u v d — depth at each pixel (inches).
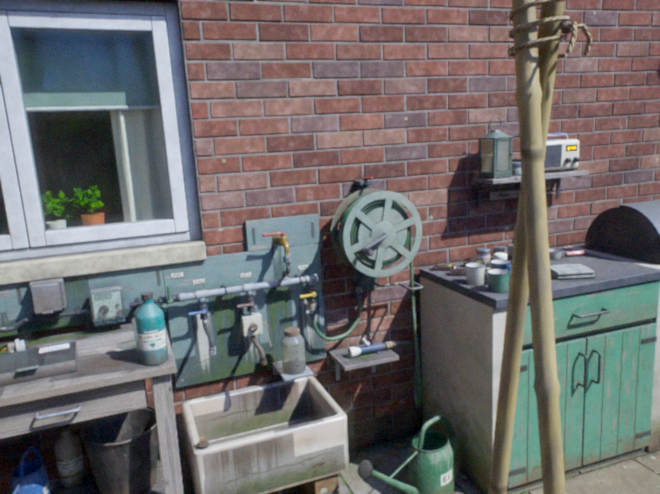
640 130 122.37
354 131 99.02
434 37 101.14
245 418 97.72
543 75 12.23
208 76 88.47
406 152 103.23
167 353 74.05
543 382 12.42
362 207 92.48
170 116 89.29
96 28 83.55
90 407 71.01
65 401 69.81
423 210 106.73
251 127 92.28
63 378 70.25
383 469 104.25
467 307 93.76
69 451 83.28
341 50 95.40
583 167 118.65
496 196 110.51
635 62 118.45
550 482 12.64
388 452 109.28
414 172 104.53
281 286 95.68
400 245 96.34
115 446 76.98
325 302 102.87
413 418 114.47
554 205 117.94
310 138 96.20
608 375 98.23
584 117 116.58
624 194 124.09
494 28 105.12
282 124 94.04
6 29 79.68
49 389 67.52
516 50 11.94
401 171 103.54
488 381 90.72
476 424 95.65
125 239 90.60
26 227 85.56
